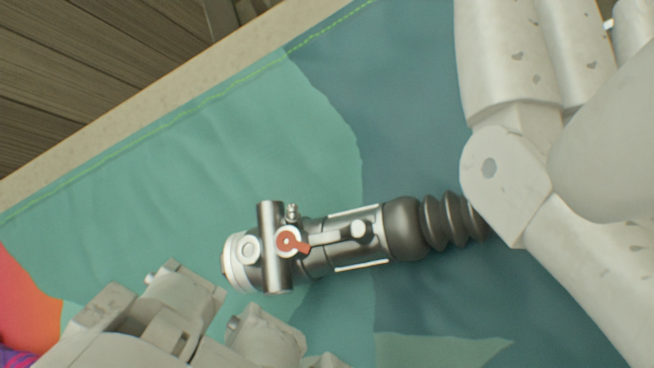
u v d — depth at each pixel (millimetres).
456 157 196
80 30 807
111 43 862
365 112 215
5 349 267
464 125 197
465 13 83
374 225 181
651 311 56
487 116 80
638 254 59
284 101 233
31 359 250
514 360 174
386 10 220
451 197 176
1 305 287
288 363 94
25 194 297
